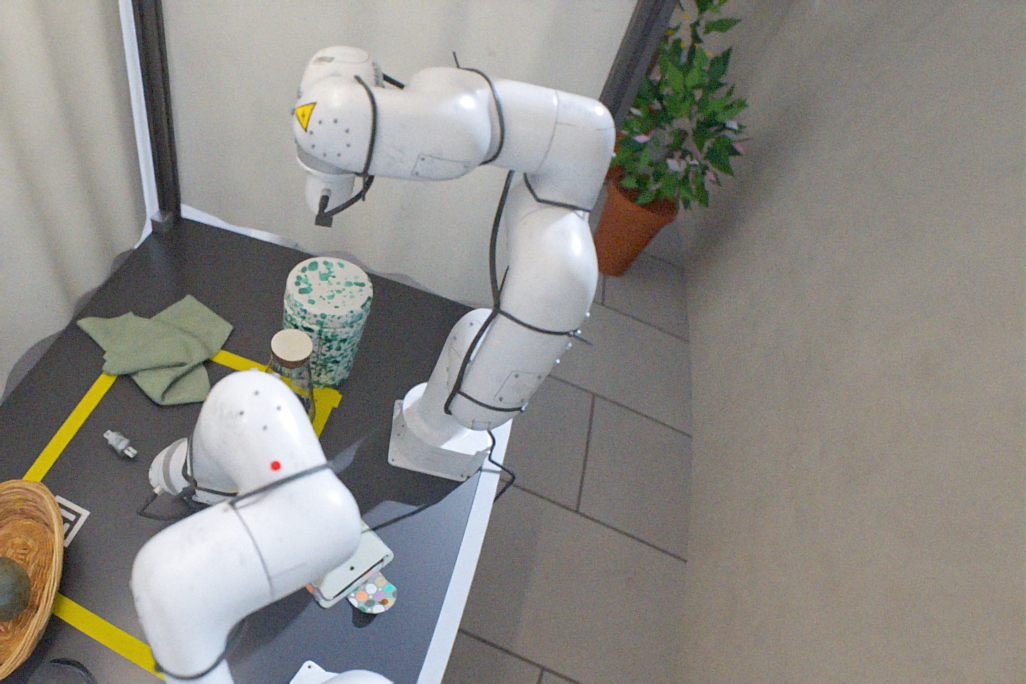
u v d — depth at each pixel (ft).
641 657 4.064
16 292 3.078
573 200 1.478
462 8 2.174
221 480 1.545
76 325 3.499
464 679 4.182
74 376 3.264
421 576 2.458
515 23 2.079
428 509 2.641
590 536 4.744
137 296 3.608
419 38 2.371
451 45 2.330
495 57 2.251
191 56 3.099
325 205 1.694
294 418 1.269
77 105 2.864
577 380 5.756
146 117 3.356
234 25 2.781
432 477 2.736
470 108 1.304
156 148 3.528
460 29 2.257
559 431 5.410
